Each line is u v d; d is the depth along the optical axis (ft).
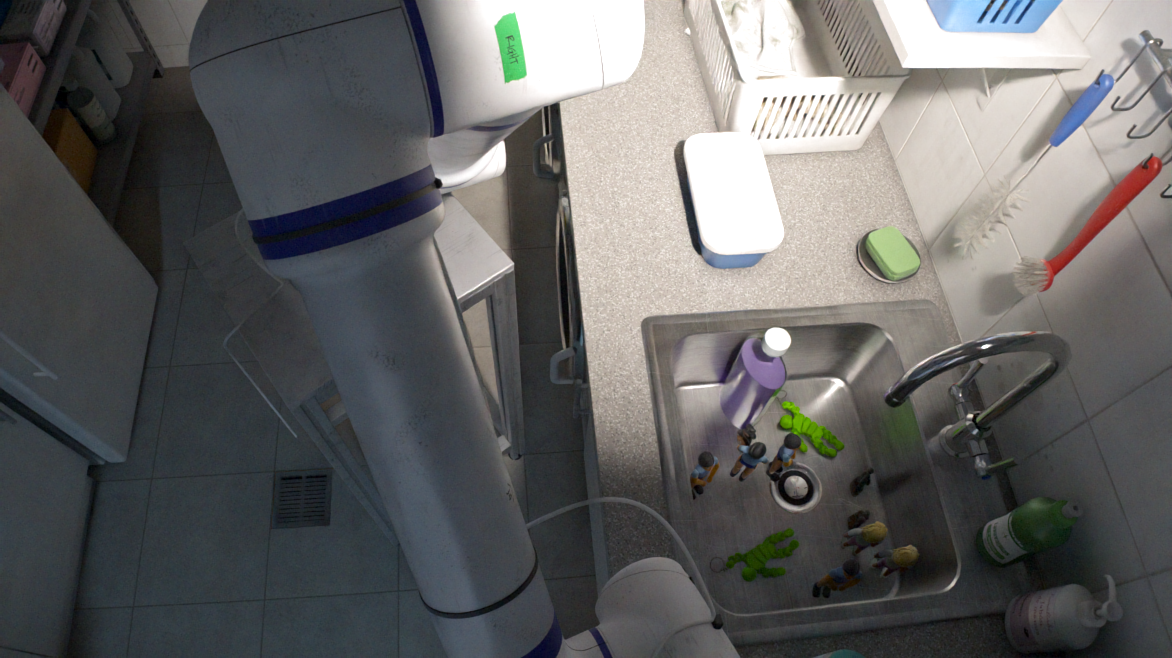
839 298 4.145
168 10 8.153
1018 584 3.433
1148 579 2.808
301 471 6.595
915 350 4.003
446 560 1.838
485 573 1.869
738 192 4.121
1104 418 3.022
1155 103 2.642
